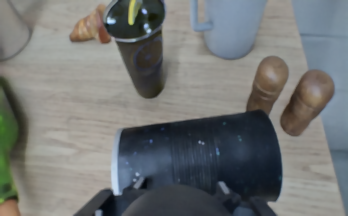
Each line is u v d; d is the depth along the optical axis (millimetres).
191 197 87
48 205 323
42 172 349
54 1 581
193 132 254
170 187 97
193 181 236
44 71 457
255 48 445
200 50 453
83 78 440
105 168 344
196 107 387
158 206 78
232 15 358
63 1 578
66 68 457
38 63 470
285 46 442
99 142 367
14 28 467
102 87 425
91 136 374
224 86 404
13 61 479
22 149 372
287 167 324
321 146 336
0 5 432
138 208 84
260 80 302
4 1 442
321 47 653
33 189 336
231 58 431
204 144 244
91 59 464
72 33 478
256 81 316
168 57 450
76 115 397
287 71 290
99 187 330
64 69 456
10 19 456
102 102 407
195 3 339
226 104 385
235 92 396
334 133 971
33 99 423
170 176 236
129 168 239
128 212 88
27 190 336
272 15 491
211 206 85
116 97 410
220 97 393
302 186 309
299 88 291
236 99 389
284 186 311
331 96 271
